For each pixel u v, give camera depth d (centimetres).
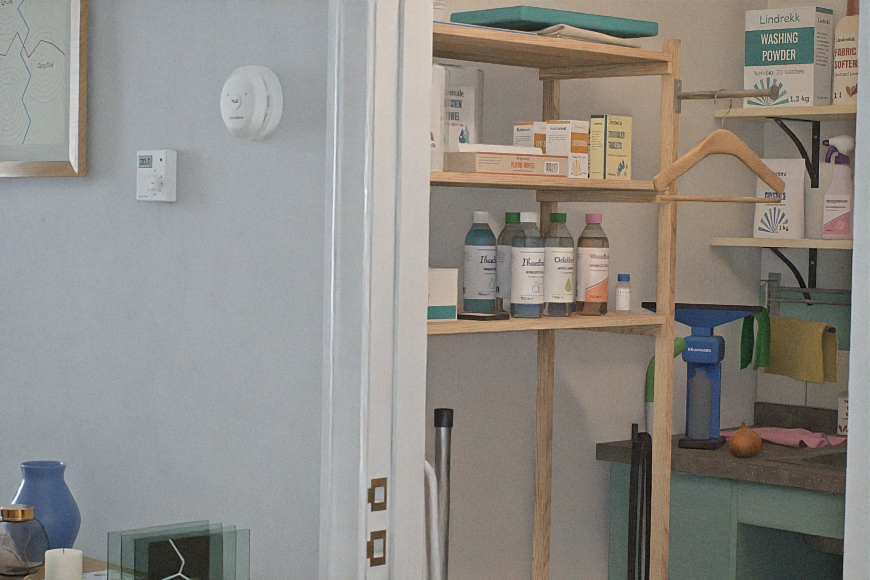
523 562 409.5
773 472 389.7
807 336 436.6
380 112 279.6
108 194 329.8
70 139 333.1
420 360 288.0
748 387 468.7
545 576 405.0
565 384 417.2
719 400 420.7
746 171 464.1
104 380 331.5
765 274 469.4
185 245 313.5
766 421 467.4
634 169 431.8
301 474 292.4
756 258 468.8
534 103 405.7
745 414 468.3
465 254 372.0
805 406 461.2
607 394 428.1
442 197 386.2
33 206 347.7
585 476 423.7
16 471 353.5
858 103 211.5
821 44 440.7
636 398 436.0
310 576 291.2
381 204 280.5
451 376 390.4
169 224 316.7
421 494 289.4
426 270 288.1
